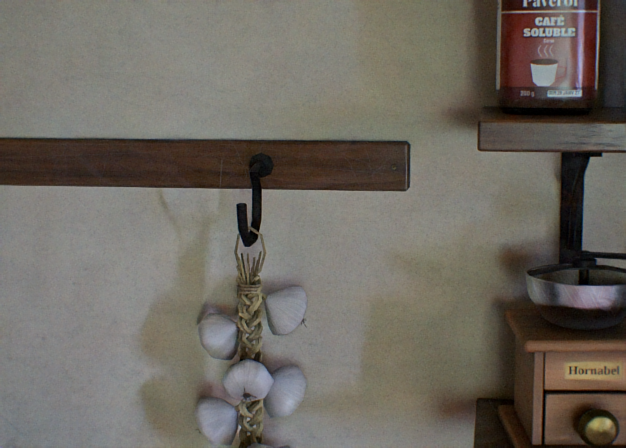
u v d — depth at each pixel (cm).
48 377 124.9
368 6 113.4
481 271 115.5
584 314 98.5
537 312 107.4
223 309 120.5
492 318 116.0
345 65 114.6
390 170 113.4
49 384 125.0
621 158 111.6
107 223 121.2
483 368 117.0
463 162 114.2
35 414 125.8
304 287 118.7
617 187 112.1
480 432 106.4
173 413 123.2
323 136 116.0
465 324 116.6
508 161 113.4
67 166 118.8
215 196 118.8
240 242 119.1
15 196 122.4
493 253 115.0
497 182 113.9
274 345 120.2
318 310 118.9
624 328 101.1
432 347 117.5
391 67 113.9
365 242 117.0
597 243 113.2
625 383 98.5
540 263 114.4
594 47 96.5
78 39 118.7
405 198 115.6
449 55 112.8
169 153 116.8
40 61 119.7
